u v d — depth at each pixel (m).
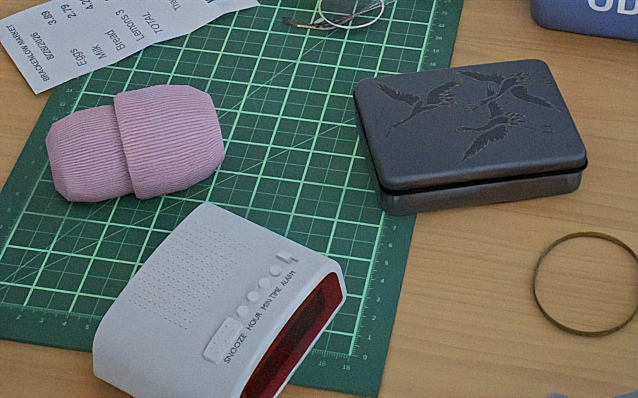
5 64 0.980
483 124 0.871
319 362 0.786
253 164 0.896
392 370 0.785
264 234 0.799
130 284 0.774
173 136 0.846
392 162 0.848
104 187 0.847
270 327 0.749
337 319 0.806
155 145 0.844
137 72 0.963
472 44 0.976
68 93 0.951
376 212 0.863
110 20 1.001
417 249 0.846
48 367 0.796
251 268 0.778
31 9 1.014
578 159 0.853
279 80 0.952
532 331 0.800
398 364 0.787
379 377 0.778
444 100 0.886
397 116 0.876
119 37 0.987
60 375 0.792
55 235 0.861
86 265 0.843
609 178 0.881
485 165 0.846
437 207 0.858
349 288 0.822
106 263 0.843
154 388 0.754
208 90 0.948
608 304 0.812
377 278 0.826
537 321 0.805
